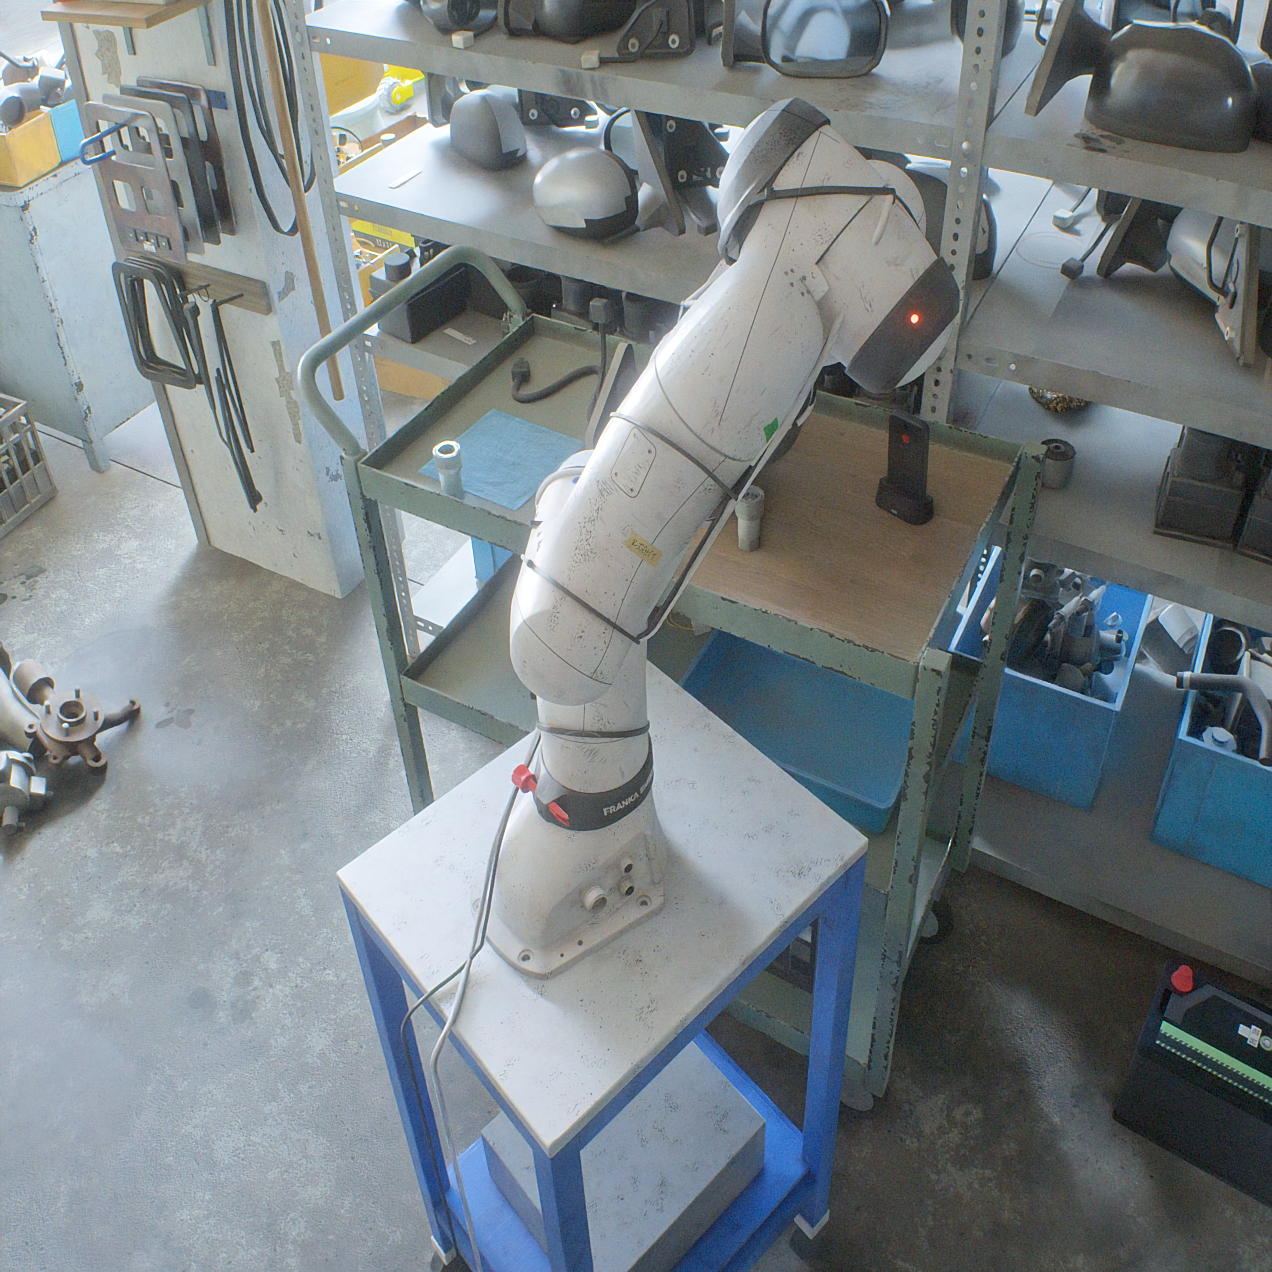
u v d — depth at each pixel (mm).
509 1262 1531
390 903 1214
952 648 2132
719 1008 1159
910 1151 1852
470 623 1969
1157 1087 1785
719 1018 2028
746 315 841
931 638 1323
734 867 1230
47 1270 1747
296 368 2550
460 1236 1572
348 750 2518
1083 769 2114
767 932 1171
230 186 2335
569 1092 1059
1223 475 1664
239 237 2397
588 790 1116
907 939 1554
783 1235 1767
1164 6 1657
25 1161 1877
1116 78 1434
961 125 1483
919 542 1496
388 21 1934
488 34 1865
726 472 908
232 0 2117
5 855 2343
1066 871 2071
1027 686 2075
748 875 1222
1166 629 2521
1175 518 1697
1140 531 1724
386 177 2138
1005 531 1750
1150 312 1672
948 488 1578
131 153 2238
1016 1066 1947
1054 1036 1983
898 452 1502
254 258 2409
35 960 2162
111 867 2314
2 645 2632
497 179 2121
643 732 1110
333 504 2764
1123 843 2111
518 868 1146
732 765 1333
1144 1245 1728
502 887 1156
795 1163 1611
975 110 1465
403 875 1239
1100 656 2283
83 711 2502
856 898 1293
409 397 3571
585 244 1917
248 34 2121
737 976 1160
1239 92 1380
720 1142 1527
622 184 1851
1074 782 2139
